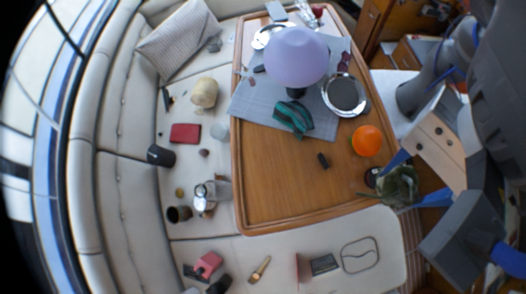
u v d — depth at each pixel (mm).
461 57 362
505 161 50
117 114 602
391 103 849
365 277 715
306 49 404
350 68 700
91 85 412
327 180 591
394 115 833
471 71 67
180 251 737
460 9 852
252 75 687
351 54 719
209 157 862
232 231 786
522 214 64
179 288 660
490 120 54
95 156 469
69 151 306
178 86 974
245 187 585
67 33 212
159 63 856
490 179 54
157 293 490
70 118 338
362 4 1410
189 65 1013
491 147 58
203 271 582
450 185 119
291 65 415
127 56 662
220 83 972
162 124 910
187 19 818
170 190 818
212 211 798
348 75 657
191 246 749
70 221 252
